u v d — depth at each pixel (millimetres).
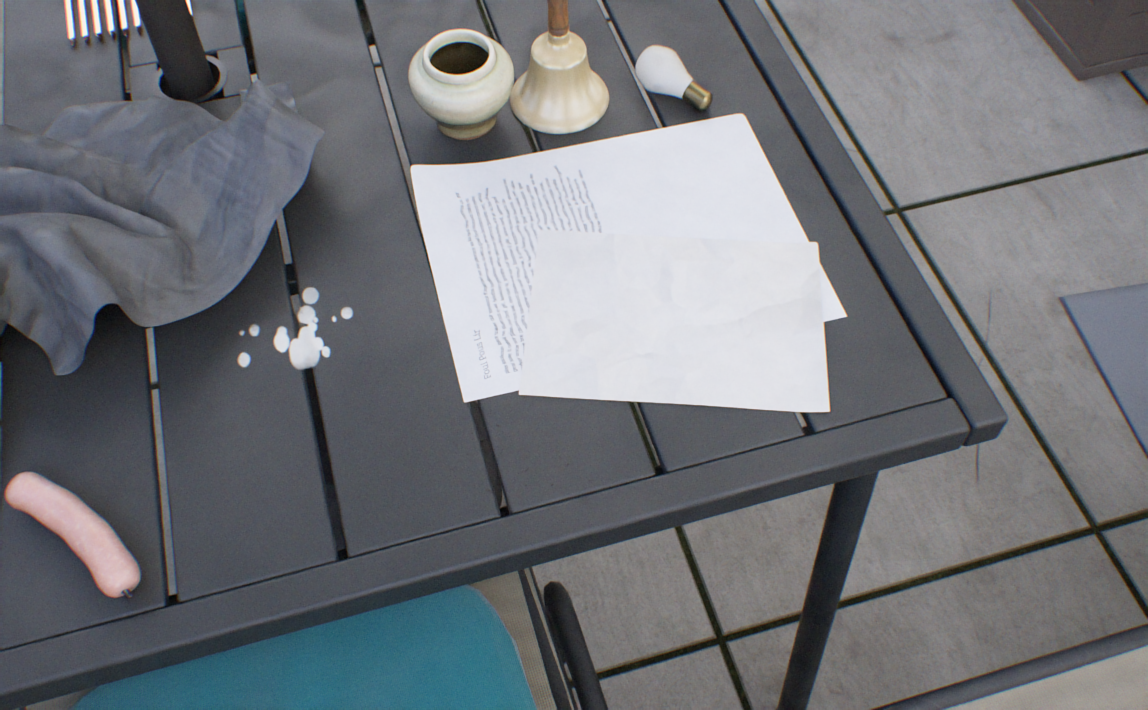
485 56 891
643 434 1572
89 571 678
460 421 737
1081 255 1750
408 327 782
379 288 803
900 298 793
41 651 648
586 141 887
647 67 894
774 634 1399
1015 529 1479
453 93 837
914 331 780
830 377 755
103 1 995
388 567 676
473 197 852
